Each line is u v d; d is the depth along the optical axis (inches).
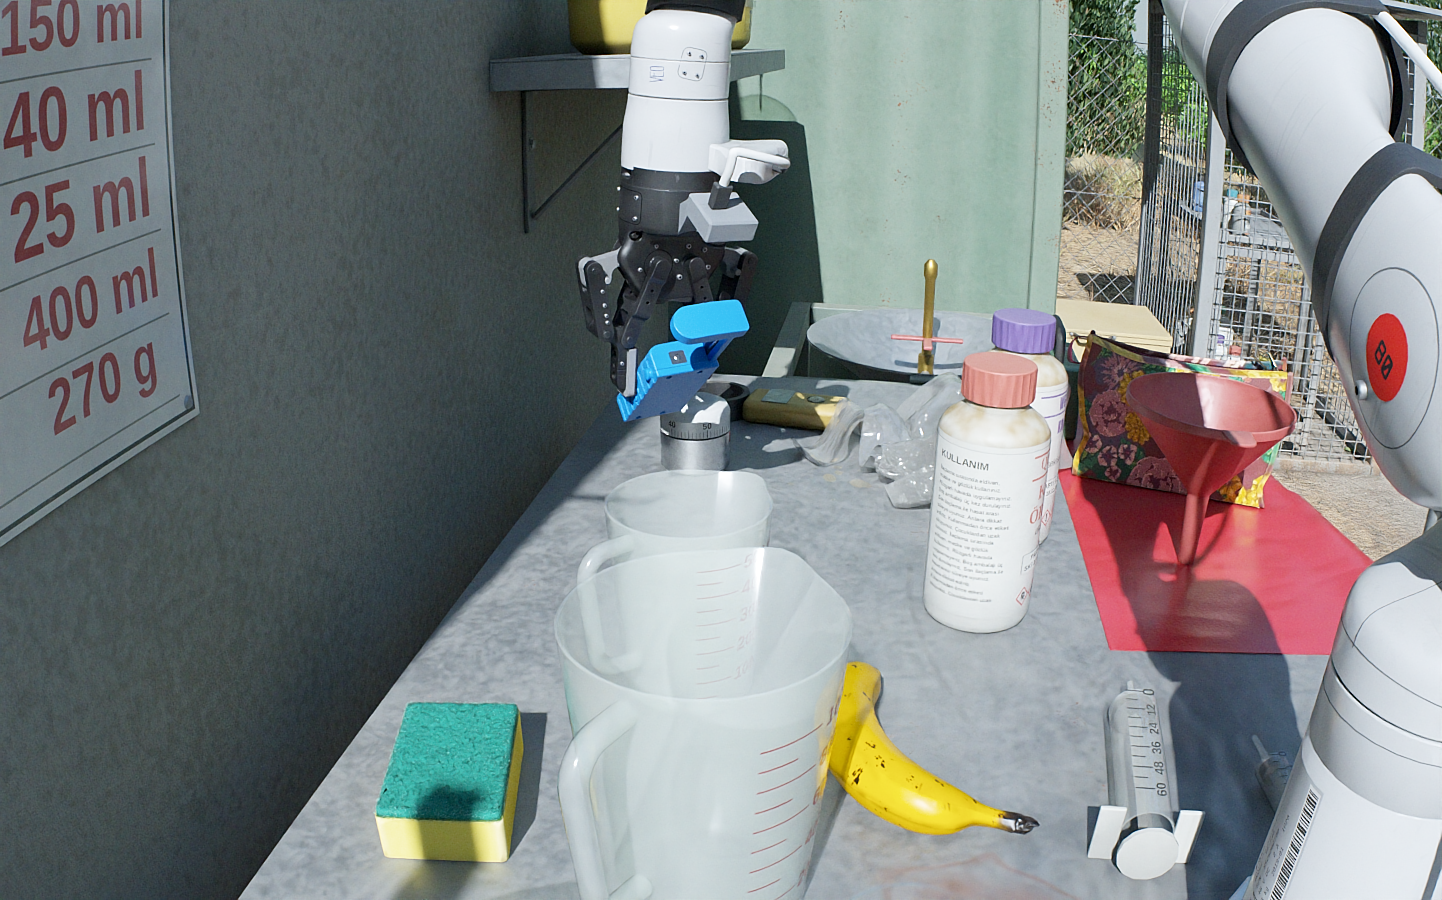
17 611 16.28
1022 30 63.43
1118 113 267.39
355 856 19.93
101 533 18.83
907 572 31.50
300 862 19.59
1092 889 18.80
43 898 16.26
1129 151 259.13
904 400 45.85
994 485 26.47
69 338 17.38
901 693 25.67
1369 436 11.35
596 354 55.31
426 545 35.46
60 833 17.06
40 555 16.96
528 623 28.87
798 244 71.41
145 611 20.35
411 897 18.95
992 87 65.88
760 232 71.39
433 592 36.21
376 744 23.55
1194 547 31.01
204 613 22.62
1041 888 18.99
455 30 34.02
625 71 36.69
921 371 58.33
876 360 61.16
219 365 22.84
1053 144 65.39
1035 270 68.52
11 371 15.82
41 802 16.59
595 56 36.68
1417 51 12.29
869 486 37.39
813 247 71.89
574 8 38.68
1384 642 11.38
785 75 67.39
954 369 60.84
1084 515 34.83
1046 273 68.44
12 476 16.00
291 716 26.66
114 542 19.27
